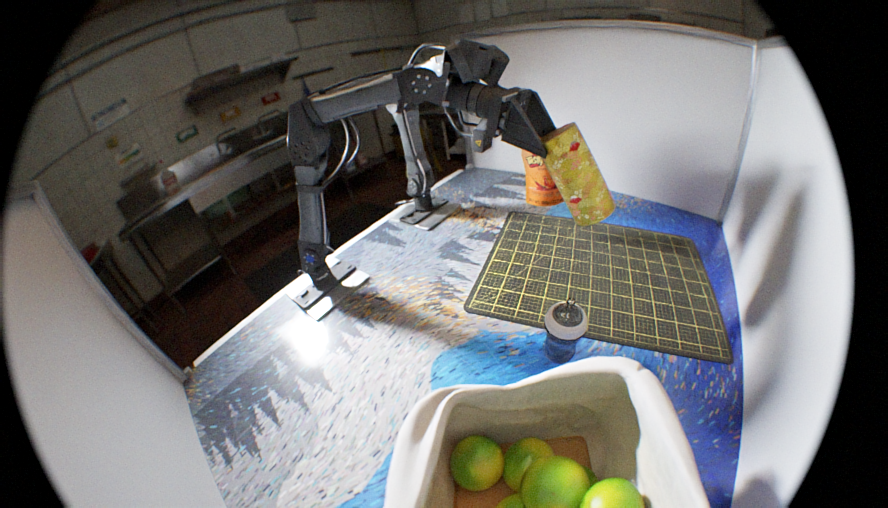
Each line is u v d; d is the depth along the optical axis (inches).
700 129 22.22
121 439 8.49
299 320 26.47
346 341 23.42
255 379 21.49
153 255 81.35
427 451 8.45
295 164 20.15
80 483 4.25
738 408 11.11
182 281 77.84
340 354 22.42
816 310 6.39
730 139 19.95
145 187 73.51
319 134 19.64
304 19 94.34
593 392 10.91
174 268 88.50
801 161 8.42
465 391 11.00
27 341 5.02
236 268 98.63
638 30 20.51
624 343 17.81
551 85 32.29
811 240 7.53
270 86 98.23
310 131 18.04
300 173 20.57
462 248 30.71
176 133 76.84
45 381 5.27
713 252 22.19
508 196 38.46
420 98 17.09
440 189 44.13
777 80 9.94
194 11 60.24
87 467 5.13
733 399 11.70
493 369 19.01
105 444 7.09
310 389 20.12
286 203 124.97
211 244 96.30
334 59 114.34
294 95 108.07
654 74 22.55
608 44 23.97
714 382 13.18
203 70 74.64
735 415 10.90
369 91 16.89
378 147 154.85
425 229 34.79
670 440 6.33
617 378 9.23
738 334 14.85
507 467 12.12
